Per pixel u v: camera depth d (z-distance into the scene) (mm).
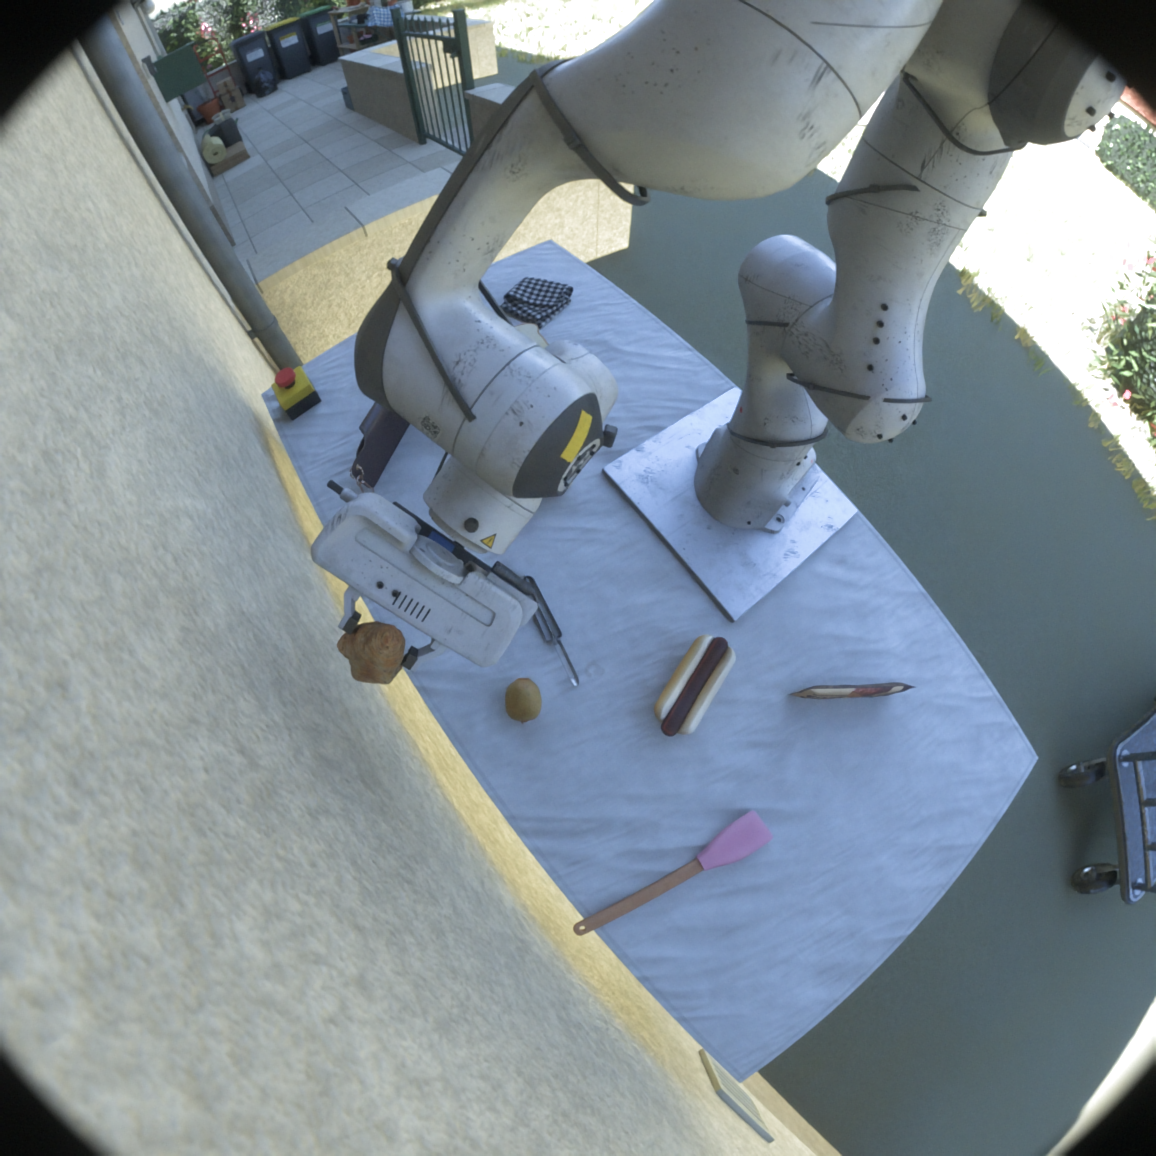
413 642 662
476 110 1816
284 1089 113
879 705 633
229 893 177
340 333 1571
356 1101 136
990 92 107
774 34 97
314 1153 95
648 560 702
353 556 384
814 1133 838
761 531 706
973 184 195
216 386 638
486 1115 192
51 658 145
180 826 175
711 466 672
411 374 267
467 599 424
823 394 391
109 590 212
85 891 102
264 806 254
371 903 289
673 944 534
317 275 1309
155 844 152
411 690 836
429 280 242
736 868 566
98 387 273
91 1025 67
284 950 182
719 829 584
